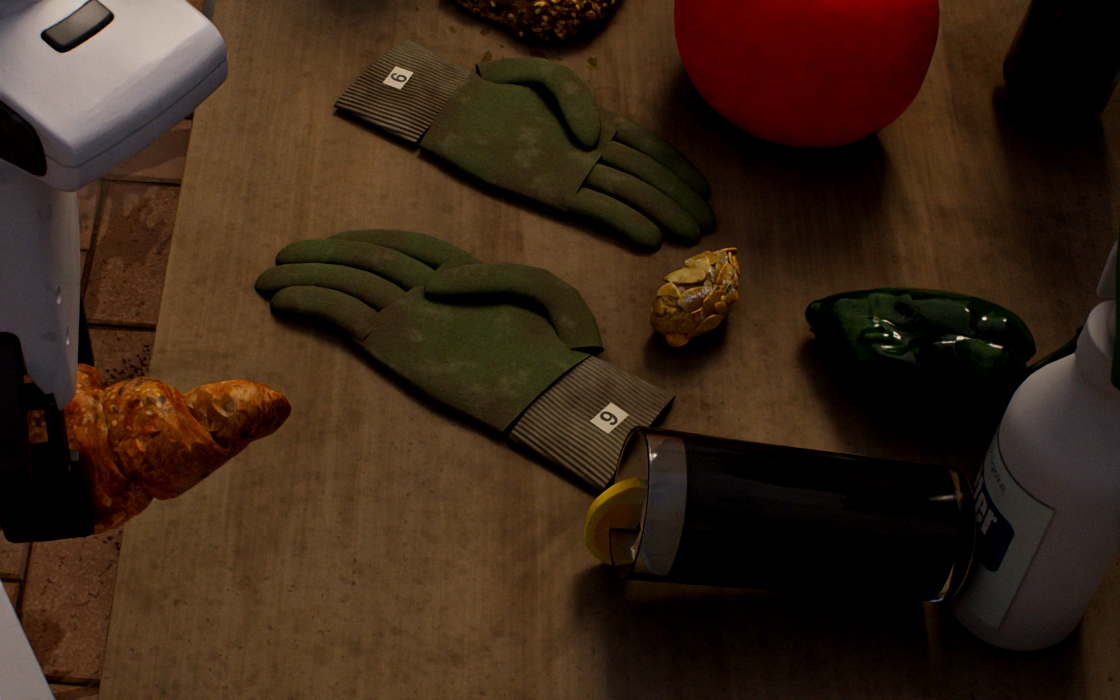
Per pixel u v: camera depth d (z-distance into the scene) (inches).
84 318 28.40
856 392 38.96
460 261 39.70
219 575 34.73
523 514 36.26
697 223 41.28
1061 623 34.59
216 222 40.28
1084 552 32.81
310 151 41.88
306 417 37.23
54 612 73.12
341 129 42.40
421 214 40.97
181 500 35.70
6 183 22.53
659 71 44.63
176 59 21.29
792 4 39.86
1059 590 33.64
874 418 38.57
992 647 35.31
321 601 34.60
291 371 37.92
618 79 44.31
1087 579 33.62
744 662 34.63
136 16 21.45
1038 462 31.78
